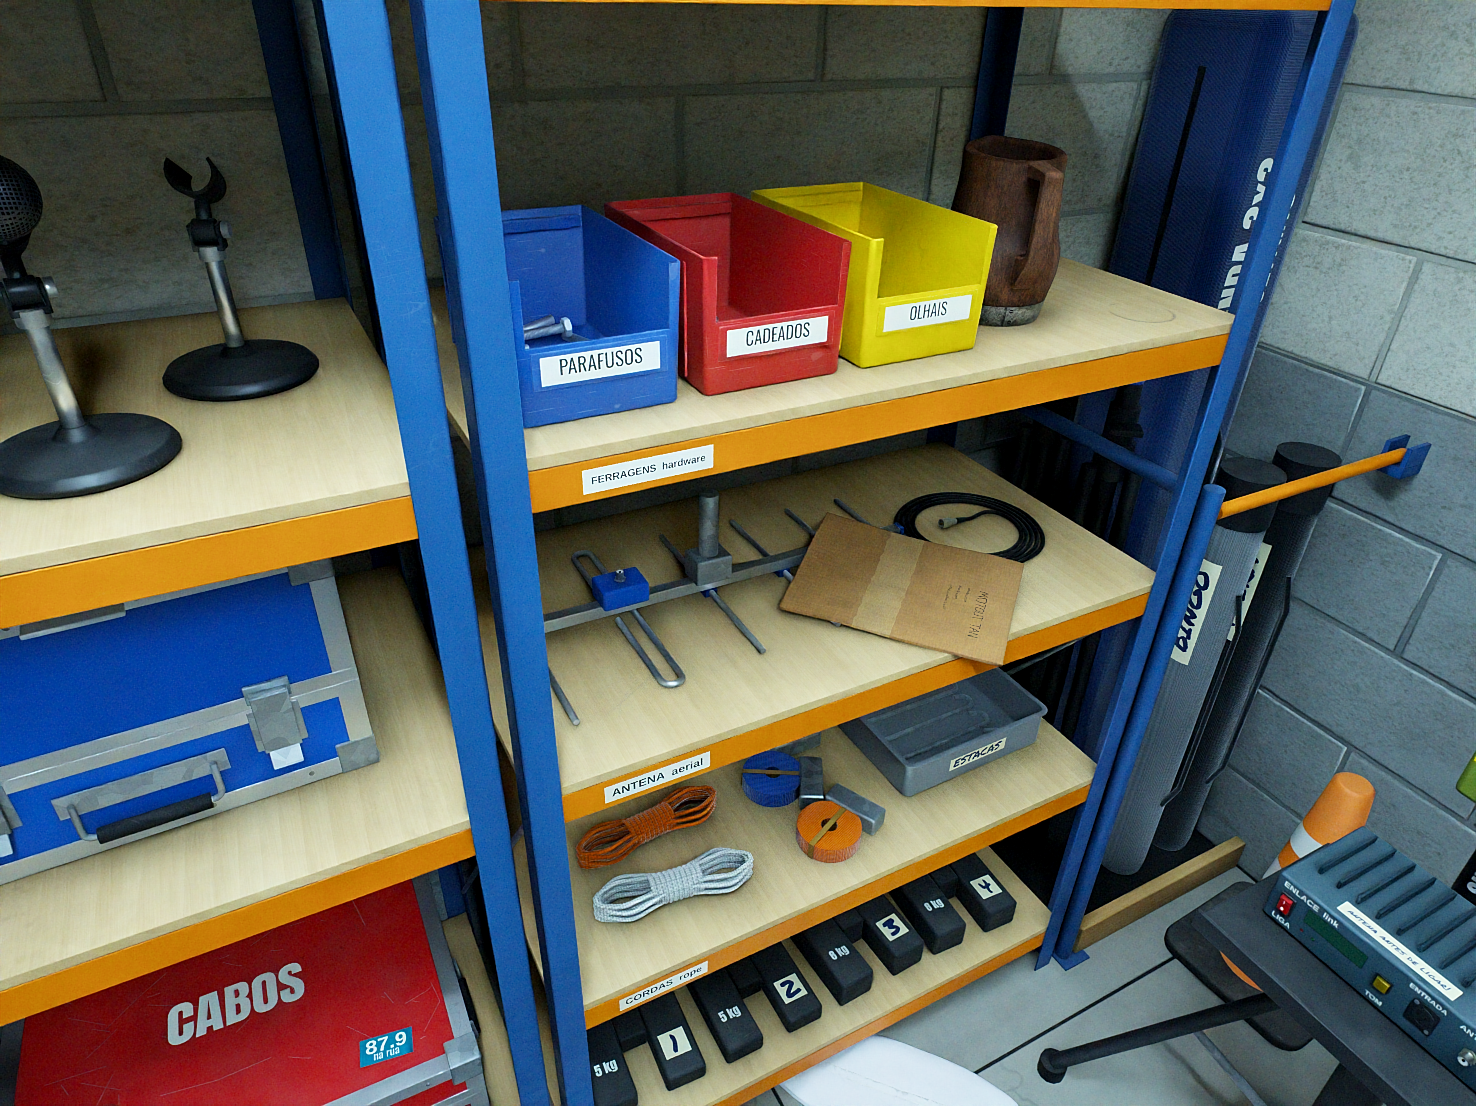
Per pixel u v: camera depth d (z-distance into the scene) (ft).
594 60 3.608
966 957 5.280
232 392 2.694
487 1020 4.893
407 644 3.698
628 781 3.213
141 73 2.994
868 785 4.748
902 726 5.110
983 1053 5.223
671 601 3.994
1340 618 5.328
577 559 4.209
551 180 3.746
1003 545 4.456
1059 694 5.832
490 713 2.781
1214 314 3.659
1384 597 5.083
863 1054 5.115
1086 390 3.363
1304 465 4.903
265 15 3.047
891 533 4.351
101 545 2.068
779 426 2.791
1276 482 4.717
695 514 4.629
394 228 2.028
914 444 5.396
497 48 3.435
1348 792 4.899
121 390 2.756
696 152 3.970
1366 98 4.599
